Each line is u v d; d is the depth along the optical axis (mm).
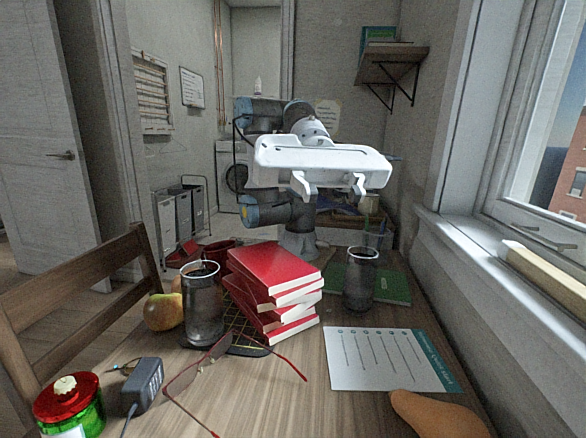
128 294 695
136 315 1688
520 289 333
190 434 340
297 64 1463
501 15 529
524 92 517
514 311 324
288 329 500
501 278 358
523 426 342
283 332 492
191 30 2866
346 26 1382
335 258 841
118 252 672
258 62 3929
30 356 1361
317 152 396
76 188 1669
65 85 1480
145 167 1867
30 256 2006
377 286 671
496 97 572
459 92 581
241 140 3978
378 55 867
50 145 1627
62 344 524
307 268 526
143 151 1836
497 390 396
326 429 352
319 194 1213
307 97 1507
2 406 1117
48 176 1711
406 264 898
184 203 2466
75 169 1625
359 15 1360
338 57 1428
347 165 374
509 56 548
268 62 3912
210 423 353
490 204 596
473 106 582
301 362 453
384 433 350
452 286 561
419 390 409
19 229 1967
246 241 943
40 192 1776
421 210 685
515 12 525
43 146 1645
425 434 321
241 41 3875
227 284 559
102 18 1508
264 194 677
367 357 466
